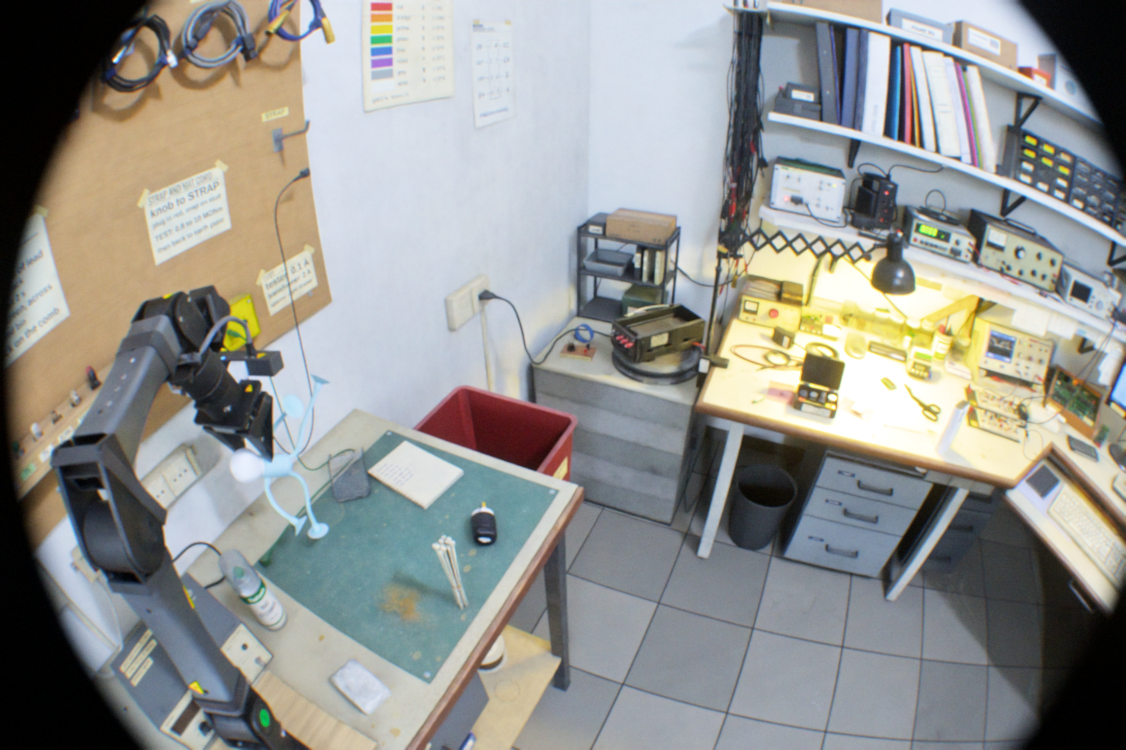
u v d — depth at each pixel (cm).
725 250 130.2
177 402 62.9
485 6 106.1
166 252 55.2
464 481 90.8
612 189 194.1
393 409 121.5
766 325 169.2
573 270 204.2
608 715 132.1
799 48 137.0
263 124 64.5
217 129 56.5
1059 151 103.1
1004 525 178.2
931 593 156.9
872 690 128.6
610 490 197.5
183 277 59.6
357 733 49.9
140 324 38.9
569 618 161.8
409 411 127.8
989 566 161.4
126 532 27.5
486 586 72.8
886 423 127.6
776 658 145.1
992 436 120.8
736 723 126.8
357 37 76.3
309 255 83.7
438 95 103.8
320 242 85.4
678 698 136.0
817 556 168.4
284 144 70.2
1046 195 105.7
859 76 109.0
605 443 185.6
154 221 51.5
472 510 85.2
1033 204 123.4
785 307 163.1
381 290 107.7
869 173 139.3
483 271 144.7
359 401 109.2
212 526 73.9
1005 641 129.4
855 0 99.8
